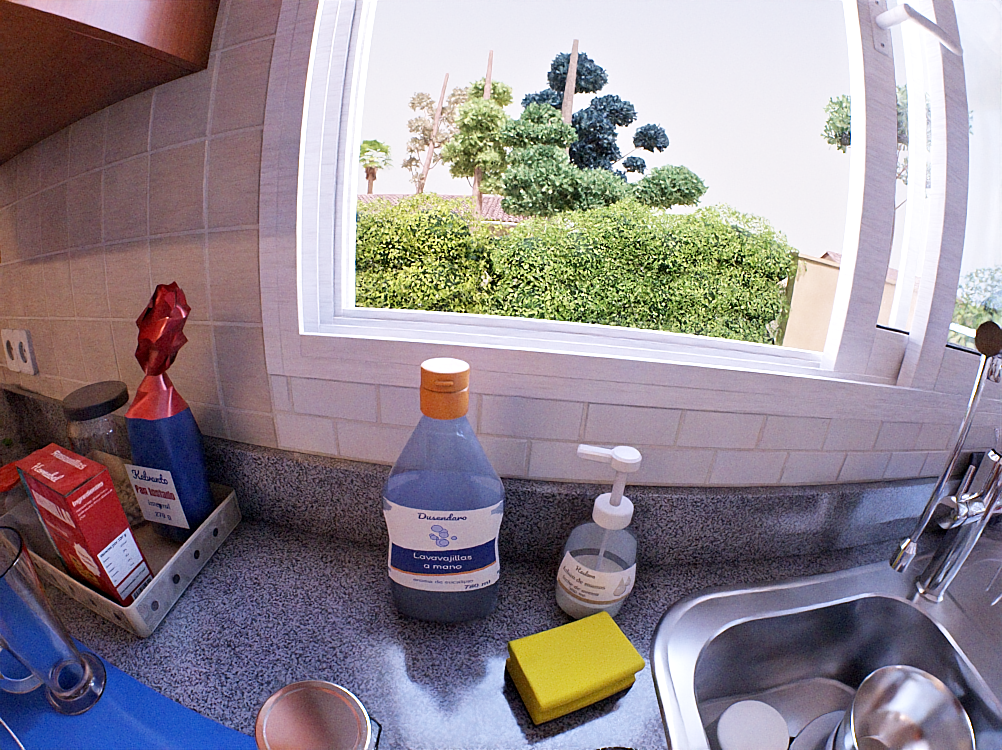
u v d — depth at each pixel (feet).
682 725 0.756
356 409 1.299
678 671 0.929
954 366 1.143
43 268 1.171
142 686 0.626
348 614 1.086
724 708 1.171
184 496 1.122
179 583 0.972
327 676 0.863
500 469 1.343
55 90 0.629
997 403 1.138
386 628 1.060
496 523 1.020
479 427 1.303
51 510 0.672
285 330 1.208
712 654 1.095
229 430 1.363
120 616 0.739
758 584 1.227
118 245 1.136
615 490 1.080
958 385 1.169
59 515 0.669
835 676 1.153
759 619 1.090
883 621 1.043
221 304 1.203
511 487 1.294
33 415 1.394
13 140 0.793
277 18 0.879
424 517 0.957
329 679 0.855
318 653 0.928
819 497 1.267
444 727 0.775
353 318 1.451
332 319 1.451
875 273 1.168
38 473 0.658
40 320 1.263
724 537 1.333
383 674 0.905
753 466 1.303
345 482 1.320
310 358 1.235
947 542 0.930
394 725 0.761
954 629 0.761
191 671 0.742
